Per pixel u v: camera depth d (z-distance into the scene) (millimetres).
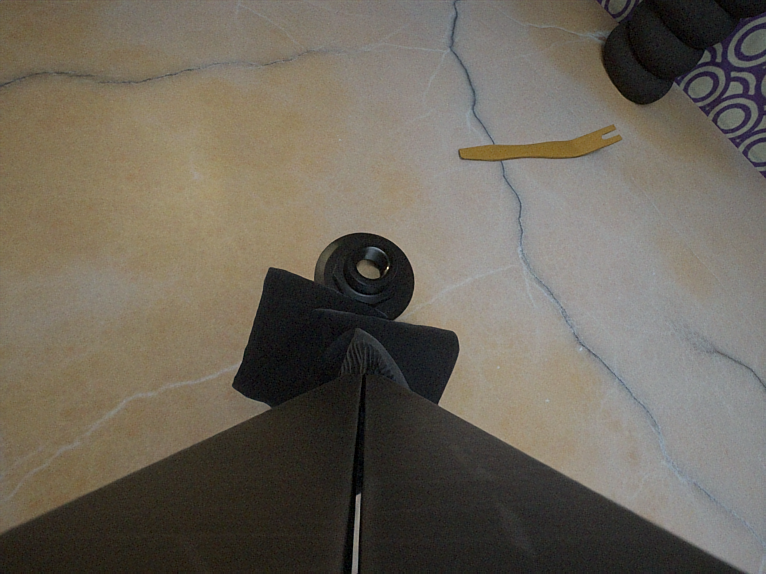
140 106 214
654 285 269
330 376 159
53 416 145
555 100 332
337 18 296
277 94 245
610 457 203
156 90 221
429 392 187
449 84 300
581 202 284
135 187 193
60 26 221
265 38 264
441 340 191
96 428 147
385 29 307
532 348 218
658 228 297
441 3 347
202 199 200
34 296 160
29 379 148
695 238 305
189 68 235
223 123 224
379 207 230
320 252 207
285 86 250
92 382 153
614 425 212
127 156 199
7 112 190
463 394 195
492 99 307
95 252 174
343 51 281
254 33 263
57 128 194
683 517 200
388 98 273
